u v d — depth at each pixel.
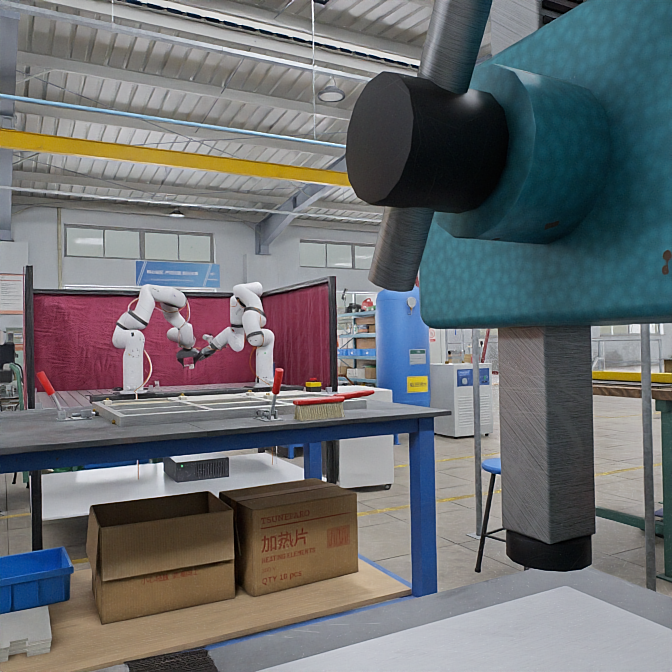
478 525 3.265
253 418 1.871
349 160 0.218
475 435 3.273
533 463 0.278
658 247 0.197
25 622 1.764
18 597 1.922
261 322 3.421
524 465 0.283
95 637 1.740
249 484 3.549
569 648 0.383
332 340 3.545
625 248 0.207
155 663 0.445
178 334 3.474
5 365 9.010
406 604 0.572
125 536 1.842
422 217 0.214
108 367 4.181
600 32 0.215
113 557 1.822
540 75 0.219
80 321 4.109
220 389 3.331
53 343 4.040
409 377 6.263
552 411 0.272
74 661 1.608
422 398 6.312
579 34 0.223
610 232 0.212
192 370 4.429
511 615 0.431
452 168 0.196
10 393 9.334
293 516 2.070
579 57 0.223
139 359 3.123
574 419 0.279
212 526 1.954
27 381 2.858
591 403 0.284
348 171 0.219
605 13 0.213
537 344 0.275
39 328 4.000
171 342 4.371
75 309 4.096
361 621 0.539
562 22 0.229
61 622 1.839
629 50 0.205
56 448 1.463
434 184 0.198
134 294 4.228
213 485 3.541
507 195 0.206
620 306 0.210
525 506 0.282
